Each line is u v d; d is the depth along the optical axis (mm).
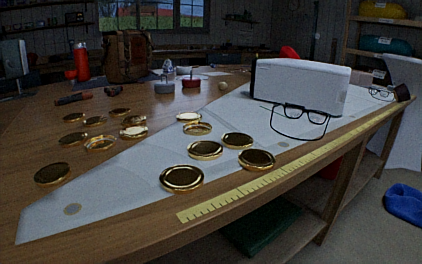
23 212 225
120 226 233
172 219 251
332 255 993
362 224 1178
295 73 662
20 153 368
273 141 463
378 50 2416
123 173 334
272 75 711
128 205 267
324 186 1283
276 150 425
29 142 418
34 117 582
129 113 609
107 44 903
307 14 3613
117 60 972
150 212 260
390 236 1054
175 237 233
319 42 3625
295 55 1219
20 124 524
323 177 1322
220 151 396
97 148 388
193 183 305
